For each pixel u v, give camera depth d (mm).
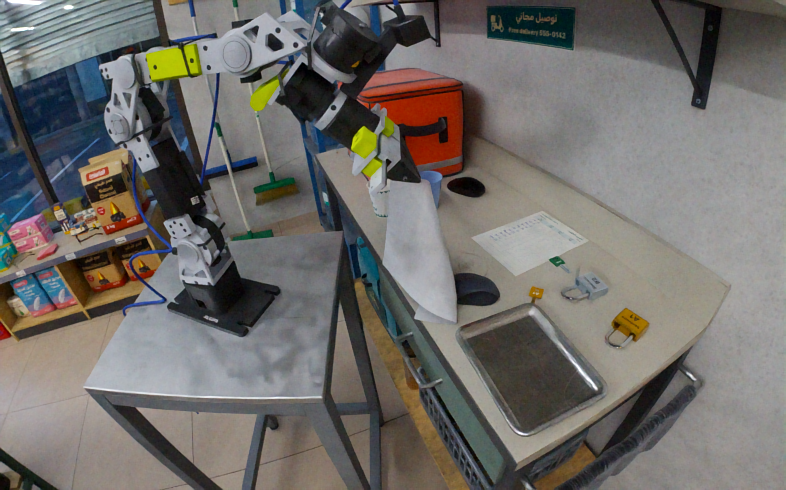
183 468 673
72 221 1925
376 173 423
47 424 1201
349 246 1586
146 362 540
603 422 831
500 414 442
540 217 828
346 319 959
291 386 504
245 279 707
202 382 509
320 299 661
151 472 1094
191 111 1910
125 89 408
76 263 1818
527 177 887
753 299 424
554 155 794
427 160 988
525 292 630
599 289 590
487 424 436
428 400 976
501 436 415
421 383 590
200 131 1987
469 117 1084
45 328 1712
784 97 318
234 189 2093
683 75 451
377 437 1121
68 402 1322
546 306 597
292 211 2486
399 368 1205
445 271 556
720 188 448
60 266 1634
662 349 485
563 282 641
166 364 538
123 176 1641
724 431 489
